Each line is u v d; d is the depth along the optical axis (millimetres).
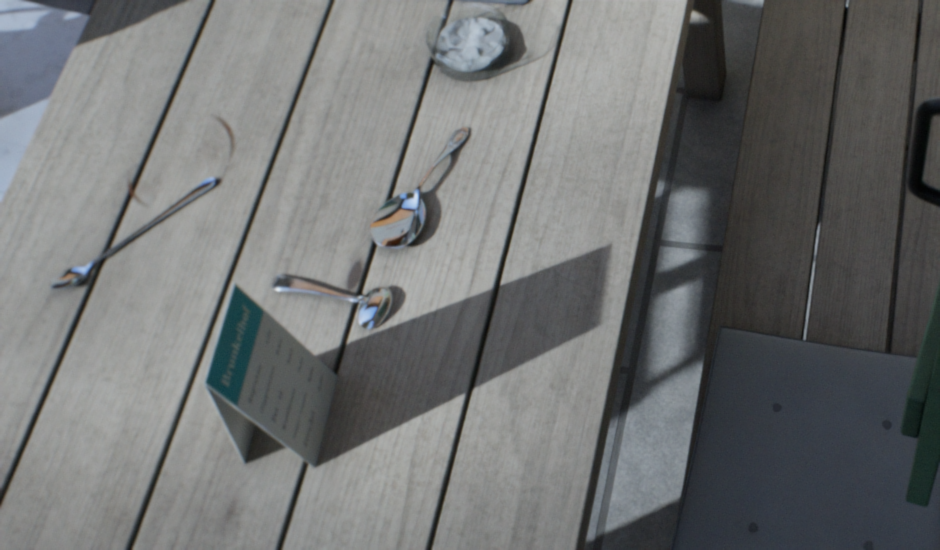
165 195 1512
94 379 1400
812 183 1868
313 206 1505
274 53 1610
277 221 1495
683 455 2164
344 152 1540
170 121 1561
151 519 1326
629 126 1558
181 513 1329
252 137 1550
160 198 1510
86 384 1398
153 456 1359
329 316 1437
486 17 1637
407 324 1432
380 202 1507
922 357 994
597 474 1378
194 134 1552
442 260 1471
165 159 1535
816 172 1877
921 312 1769
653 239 2362
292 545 1314
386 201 1510
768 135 1907
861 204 1851
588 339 1423
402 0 1650
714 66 2418
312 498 1337
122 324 1432
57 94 1580
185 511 1330
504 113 1567
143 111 1568
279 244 1480
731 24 2598
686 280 2321
